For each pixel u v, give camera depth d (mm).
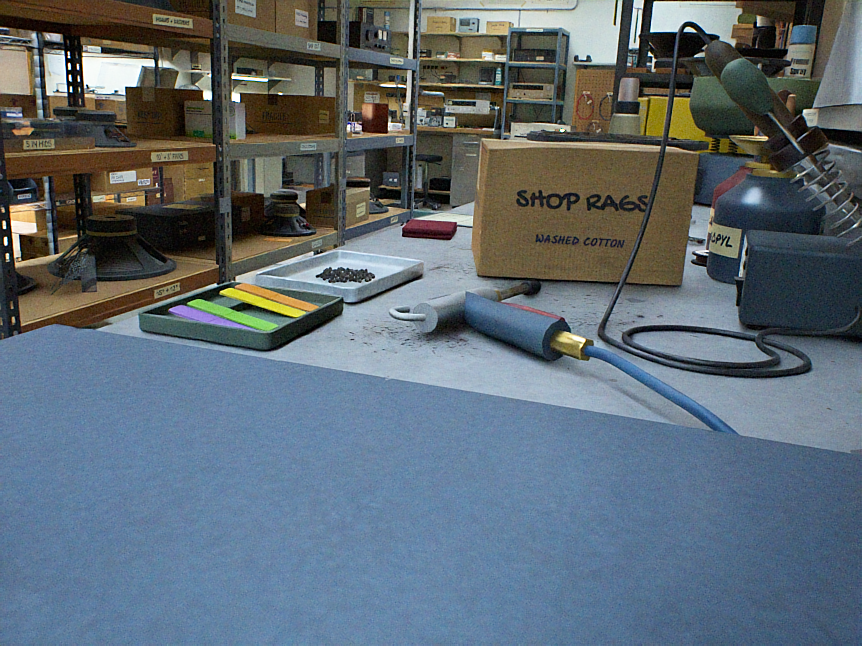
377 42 3949
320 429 359
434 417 379
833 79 1083
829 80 1123
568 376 553
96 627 220
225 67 2565
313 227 3484
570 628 229
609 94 5905
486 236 843
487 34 8218
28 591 234
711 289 855
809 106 1539
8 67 6206
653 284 867
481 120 8697
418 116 8696
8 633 216
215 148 2576
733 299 813
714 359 608
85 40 4563
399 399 400
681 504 305
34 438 336
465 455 339
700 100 1609
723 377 566
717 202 904
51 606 228
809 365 591
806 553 275
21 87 6210
